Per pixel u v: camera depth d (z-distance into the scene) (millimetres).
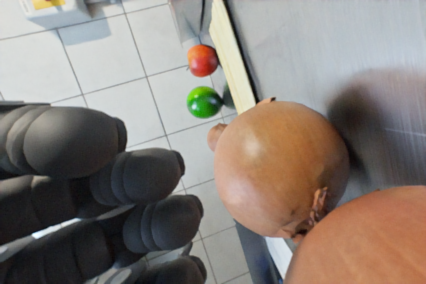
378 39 74
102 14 598
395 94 74
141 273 56
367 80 84
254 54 204
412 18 62
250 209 85
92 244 52
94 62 607
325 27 98
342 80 97
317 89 119
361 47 82
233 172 88
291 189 77
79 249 51
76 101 609
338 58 95
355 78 89
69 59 597
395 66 71
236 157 89
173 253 702
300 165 78
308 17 107
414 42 63
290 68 142
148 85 638
